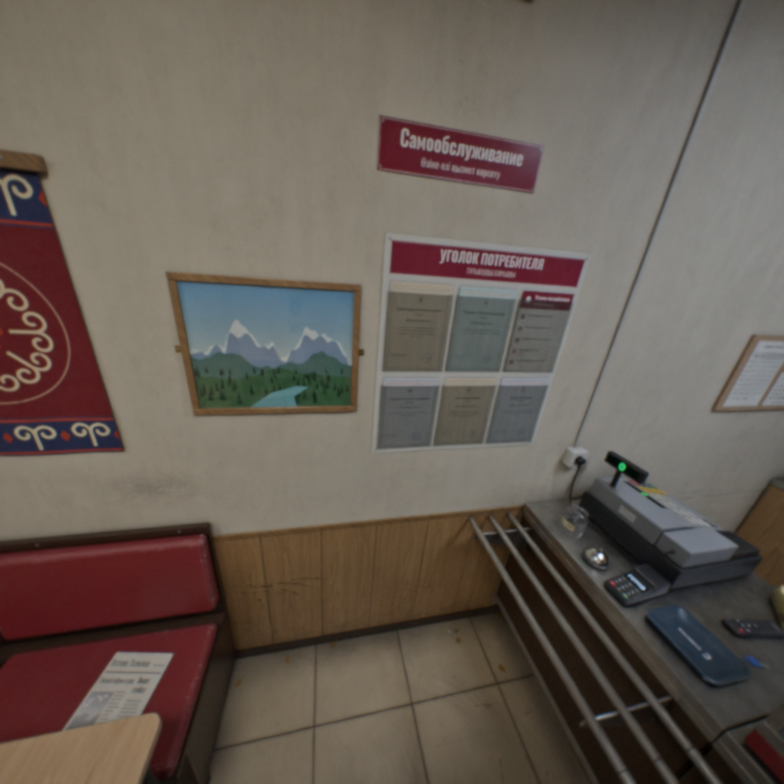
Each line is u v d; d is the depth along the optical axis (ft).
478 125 2.592
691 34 2.635
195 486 3.429
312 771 3.725
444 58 2.372
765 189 3.360
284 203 2.541
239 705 4.242
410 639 5.168
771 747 2.093
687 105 2.857
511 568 4.980
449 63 2.390
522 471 4.371
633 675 2.746
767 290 3.935
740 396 4.579
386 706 4.337
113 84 2.081
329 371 3.180
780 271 3.854
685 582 3.384
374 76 2.333
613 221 3.163
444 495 4.254
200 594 3.684
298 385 3.174
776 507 5.711
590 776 3.500
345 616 4.866
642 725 2.928
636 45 2.588
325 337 3.031
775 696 2.536
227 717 4.121
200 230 2.501
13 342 2.537
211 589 3.732
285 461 3.531
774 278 3.879
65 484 3.125
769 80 2.913
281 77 2.232
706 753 2.485
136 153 2.241
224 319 2.784
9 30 1.903
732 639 2.943
